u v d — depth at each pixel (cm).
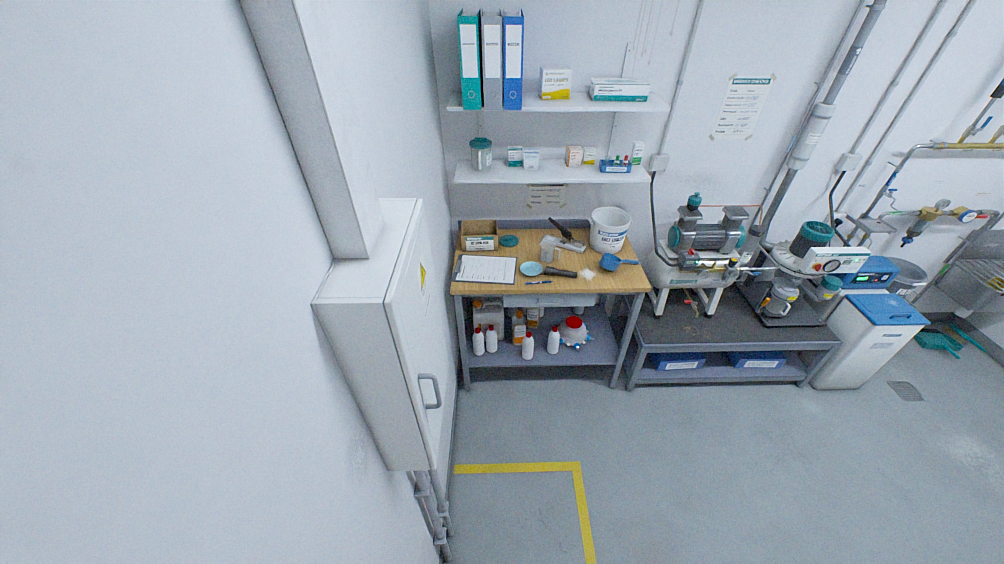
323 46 48.6
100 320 27.1
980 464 212.8
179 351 33.7
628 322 208.9
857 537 185.1
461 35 139.3
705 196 220.4
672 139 198.1
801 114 191.8
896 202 227.0
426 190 149.4
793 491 200.9
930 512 193.8
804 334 223.8
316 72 46.7
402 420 79.0
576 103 165.2
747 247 217.3
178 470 33.5
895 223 236.8
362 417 77.8
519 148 189.2
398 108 108.8
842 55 175.0
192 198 35.3
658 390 247.3
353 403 73.2
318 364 59.3
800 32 168.6
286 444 50.3
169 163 32.9
